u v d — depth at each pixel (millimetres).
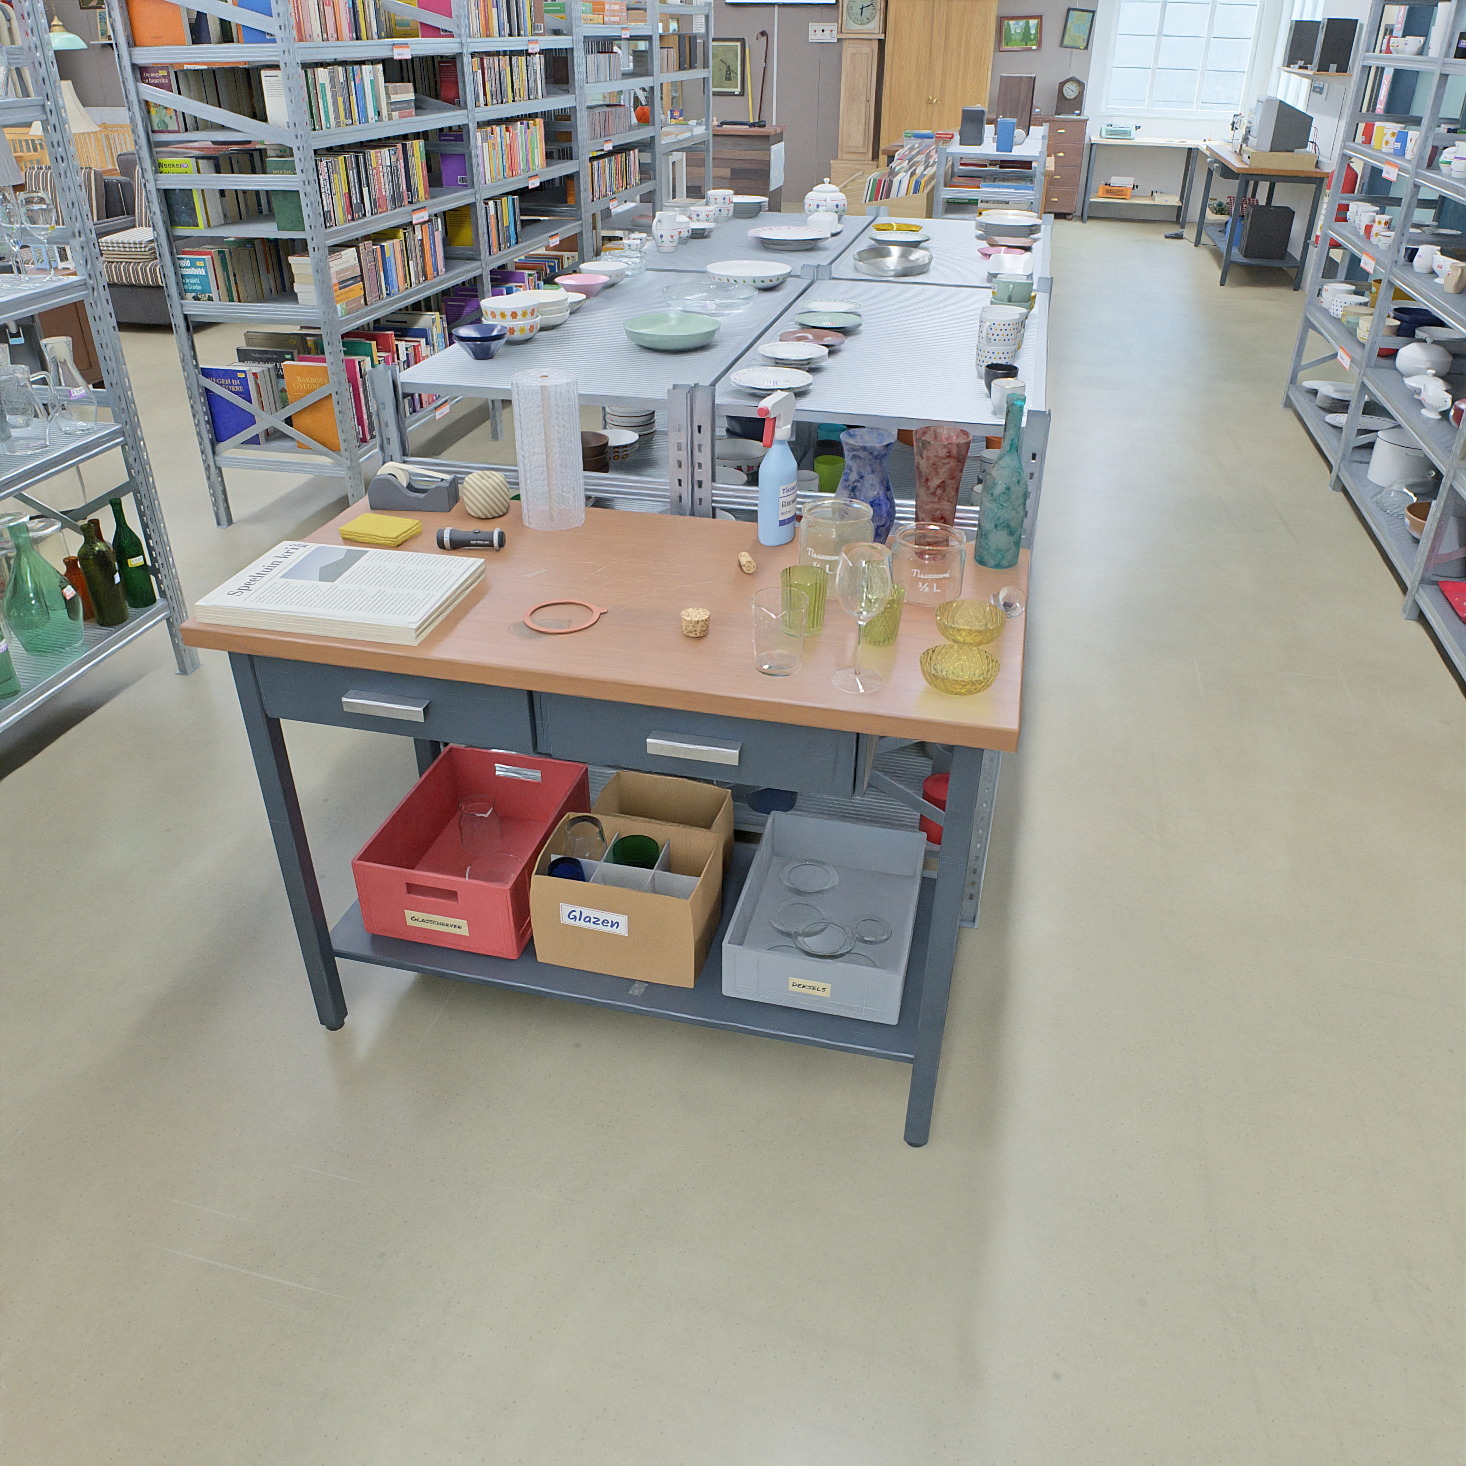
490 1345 1632
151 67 3522
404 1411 1549
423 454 5000
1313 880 2538
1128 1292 1704
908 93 10916
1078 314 7528
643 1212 1823
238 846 2626
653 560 1888
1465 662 3183
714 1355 1623
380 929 2104
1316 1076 2060
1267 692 3258
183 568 3960
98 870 2546
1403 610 3704
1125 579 3914
